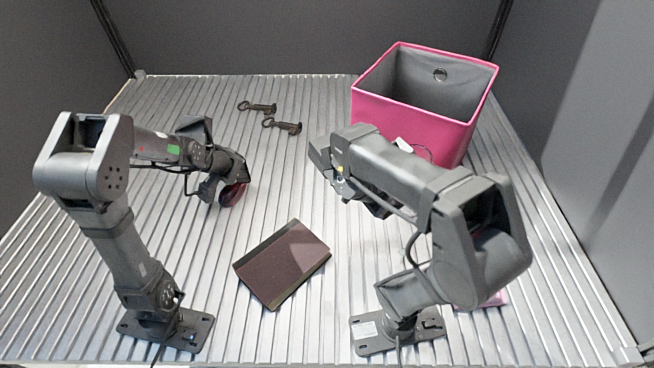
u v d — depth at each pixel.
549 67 0.909
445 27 1.186
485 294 0.323
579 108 0.797
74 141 0.463
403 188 0.385
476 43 1.228
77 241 0.815
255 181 0.942
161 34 1.220
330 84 1.281
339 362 0.626
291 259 0.742
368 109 0.767
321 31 1.203
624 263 0.672
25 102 0.882
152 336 0.646
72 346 0.659
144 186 0.935
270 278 0.712
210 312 0.693
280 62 1.295
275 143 1.052
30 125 0.896
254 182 0.940
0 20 0.815
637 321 0.643
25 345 0.657
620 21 0.683
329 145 0.584
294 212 0.866
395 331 0.607
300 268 0.727
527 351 0.645
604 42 0.723
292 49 1.255
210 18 1.175
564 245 0.789
